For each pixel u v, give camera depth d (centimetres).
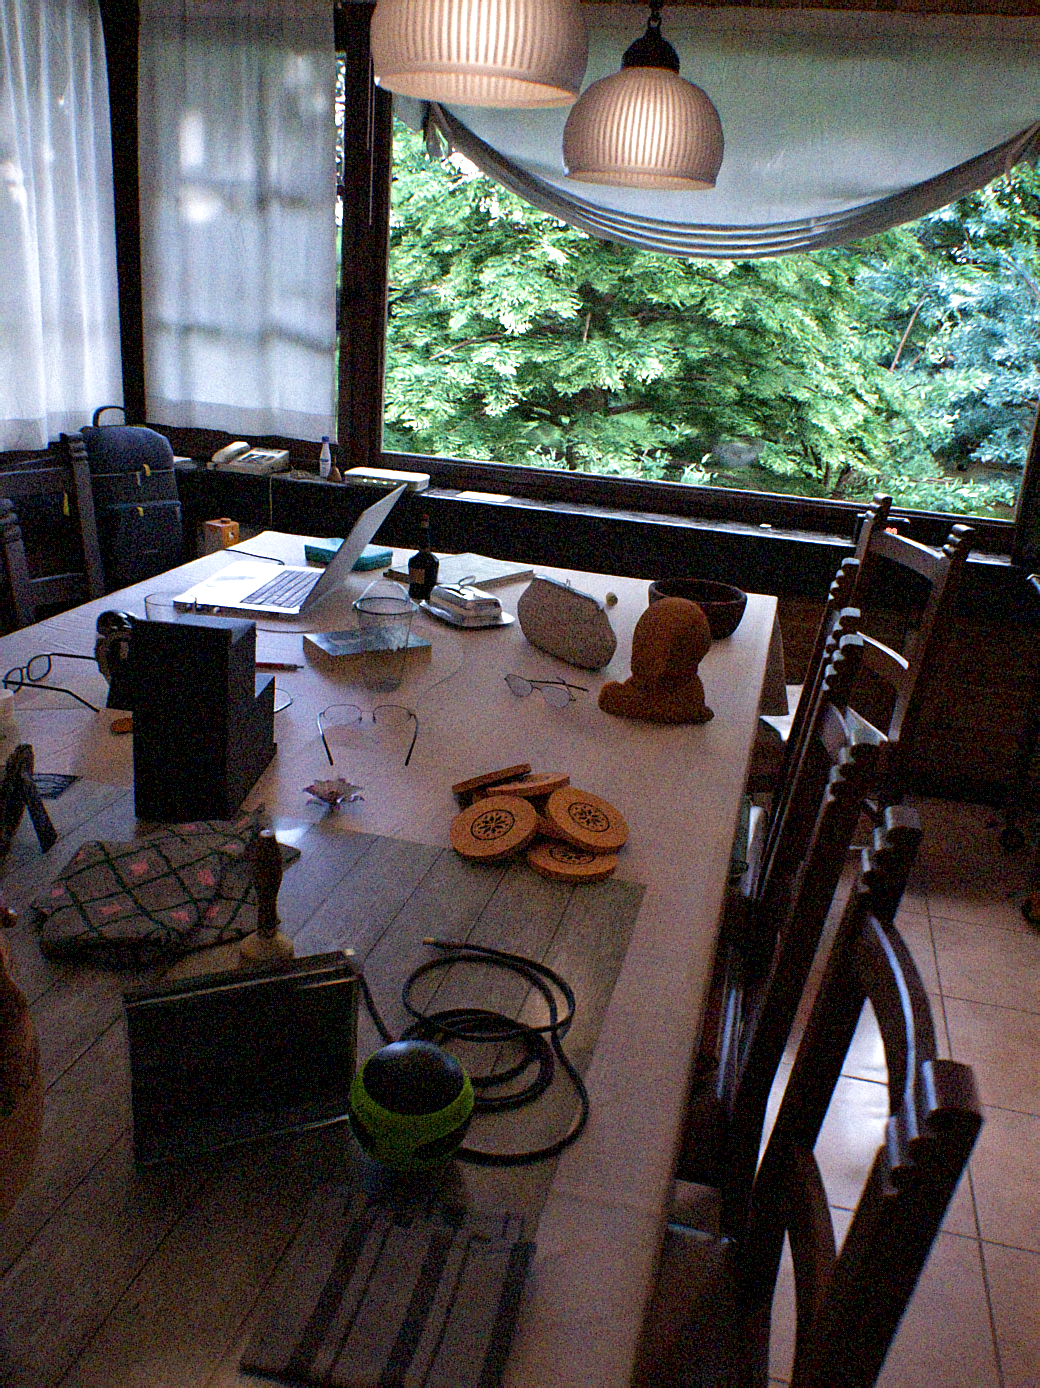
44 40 309.8
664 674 171.5
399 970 106.0
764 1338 110.3
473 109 326.1
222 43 335.2
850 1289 69.5
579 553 340.4
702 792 149.6
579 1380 67.1
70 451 278.5
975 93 295.6
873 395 871.8
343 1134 85.2
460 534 347.8
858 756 118.3
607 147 181.1
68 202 326.8
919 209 304.6
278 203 349.7
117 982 101.0
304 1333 68.4
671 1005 103.6
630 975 108.2
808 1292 95.7
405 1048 81.4
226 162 344.6
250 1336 68.4
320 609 217.7
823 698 156.0
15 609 202.3
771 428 864.3
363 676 183.2
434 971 106.3
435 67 132.5
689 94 180.8
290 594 221.0
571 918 117.1
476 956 108.3
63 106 318.7
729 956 166.1
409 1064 79.9
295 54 332.9
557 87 136.7
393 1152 78.3
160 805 129.6
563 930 114.8
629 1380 67.6
